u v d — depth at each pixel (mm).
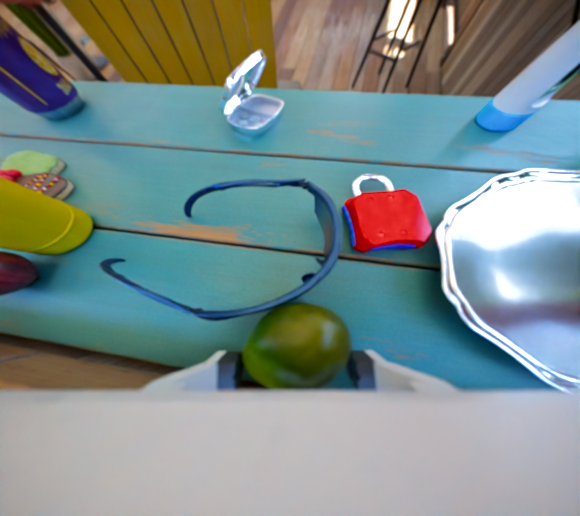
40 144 183
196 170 163
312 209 145
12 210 106
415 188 146
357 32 1772
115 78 1755
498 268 109
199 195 121
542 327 98
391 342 114
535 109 140
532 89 129
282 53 1736
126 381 88
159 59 688
